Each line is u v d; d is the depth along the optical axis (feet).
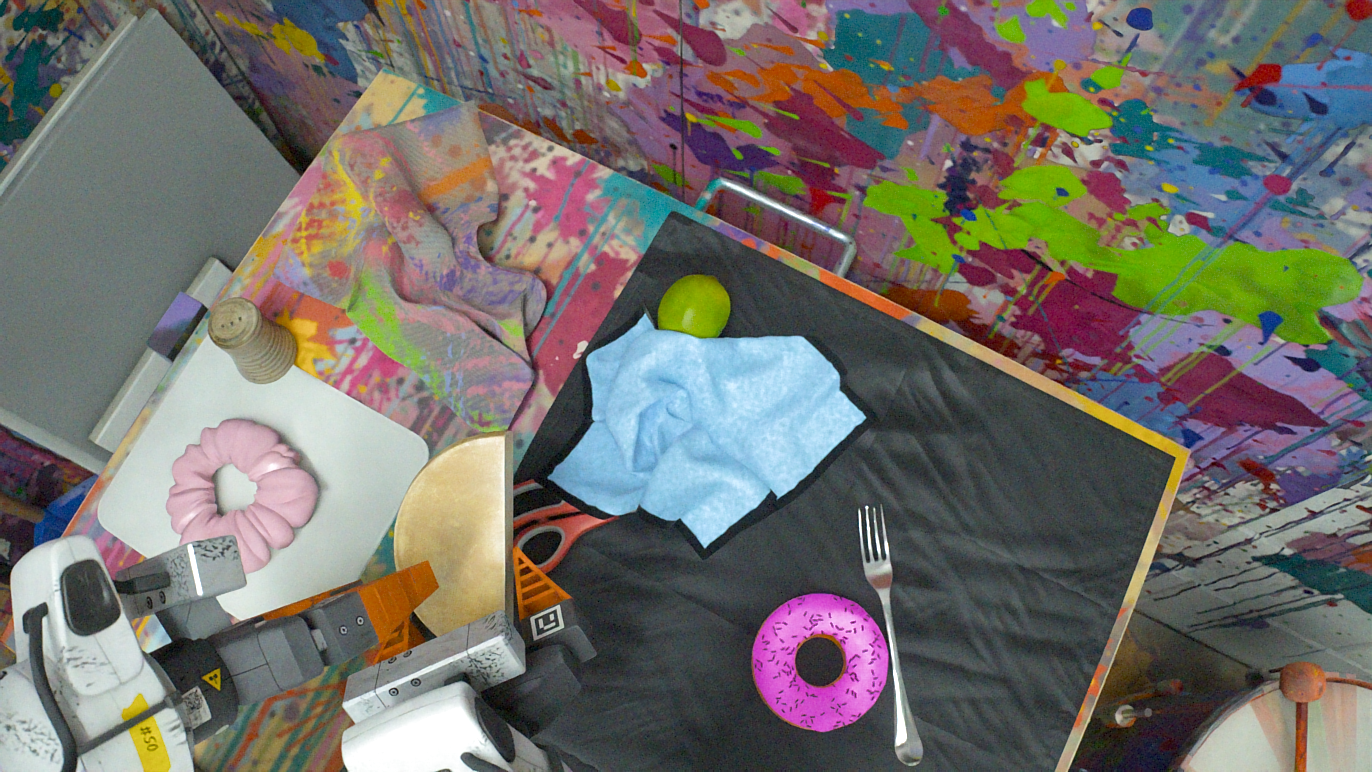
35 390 3.886
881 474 2.777
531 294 2.905
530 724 1.708
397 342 2.889
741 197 3.382
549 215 3.030
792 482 2.746
